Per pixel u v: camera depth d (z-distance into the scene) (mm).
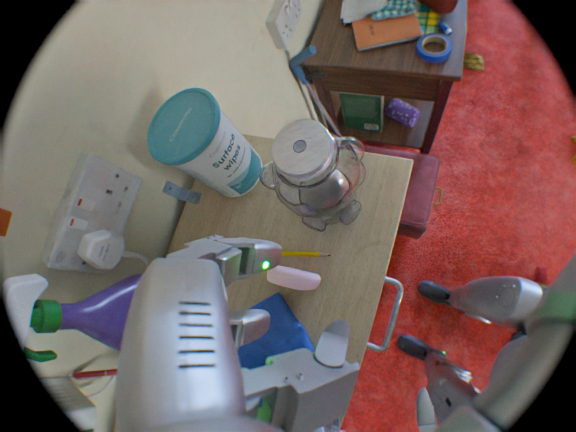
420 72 645
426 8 688
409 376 996
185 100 331
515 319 405
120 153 360
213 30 456
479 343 951
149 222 436
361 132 1107
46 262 274
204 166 335
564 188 983
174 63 402
